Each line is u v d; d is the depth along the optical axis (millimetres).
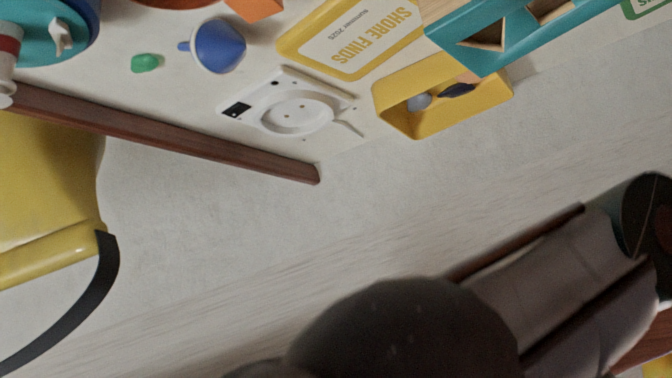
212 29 502
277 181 783
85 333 739
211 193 777
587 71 789
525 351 50
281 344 733
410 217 768
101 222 526
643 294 63
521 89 789
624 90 781
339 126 733
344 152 787
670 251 68
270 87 606
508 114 785
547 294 57
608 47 792
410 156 783
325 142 753
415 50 657
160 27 507
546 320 54
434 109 757
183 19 508
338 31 572
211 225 770
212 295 751
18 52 391
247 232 769
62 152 544
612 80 784
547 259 61
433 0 477
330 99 659
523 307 55
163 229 767
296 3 537
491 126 783
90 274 754
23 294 748
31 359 485
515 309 54
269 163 713
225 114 613
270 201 778
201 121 632
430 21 472
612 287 60
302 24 553
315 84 631
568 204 752
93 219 525
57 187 526
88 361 730
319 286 753
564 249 62
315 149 759
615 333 59
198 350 732
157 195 773
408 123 747
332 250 766
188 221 770
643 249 66
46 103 511
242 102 611
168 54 536
